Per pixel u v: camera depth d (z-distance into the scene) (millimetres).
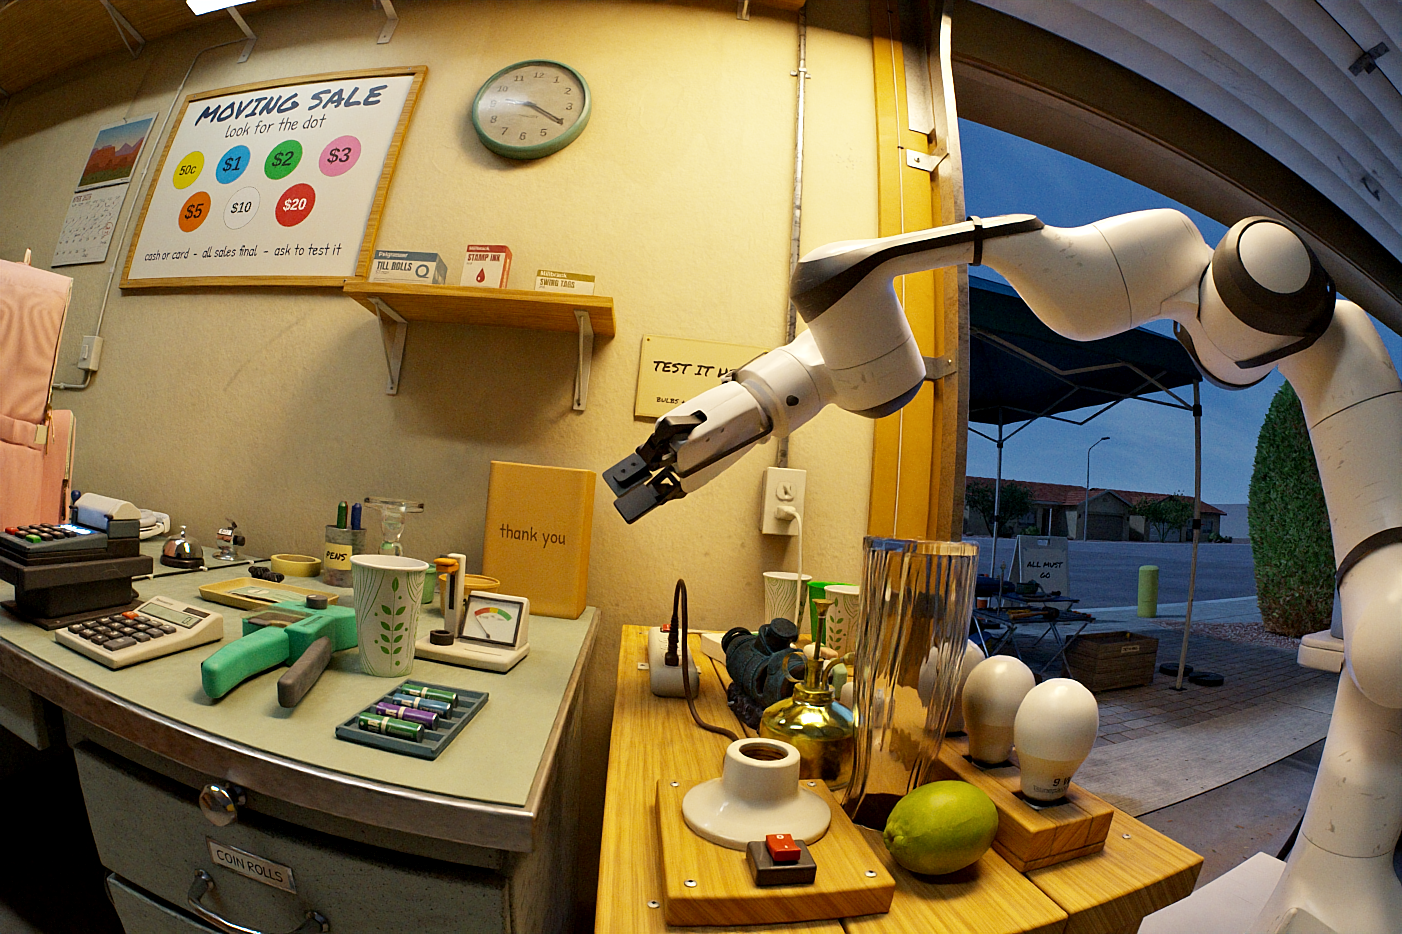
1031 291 492
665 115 1122
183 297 961
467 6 1093
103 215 927
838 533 1092
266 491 963
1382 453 276
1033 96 1305
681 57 1140
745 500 1076
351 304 1014
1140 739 2050
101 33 847
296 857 292
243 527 950
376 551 985
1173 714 2300
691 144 1123
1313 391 346
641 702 594
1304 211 1436
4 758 538
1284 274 312
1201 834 1184
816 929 238
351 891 296
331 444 989
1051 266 470
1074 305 472
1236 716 2099
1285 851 701
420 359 1024
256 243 985
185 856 275
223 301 975
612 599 1033
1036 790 309
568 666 631
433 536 1002
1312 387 347
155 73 971
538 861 443
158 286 938
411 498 1002
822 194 1148
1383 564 251
